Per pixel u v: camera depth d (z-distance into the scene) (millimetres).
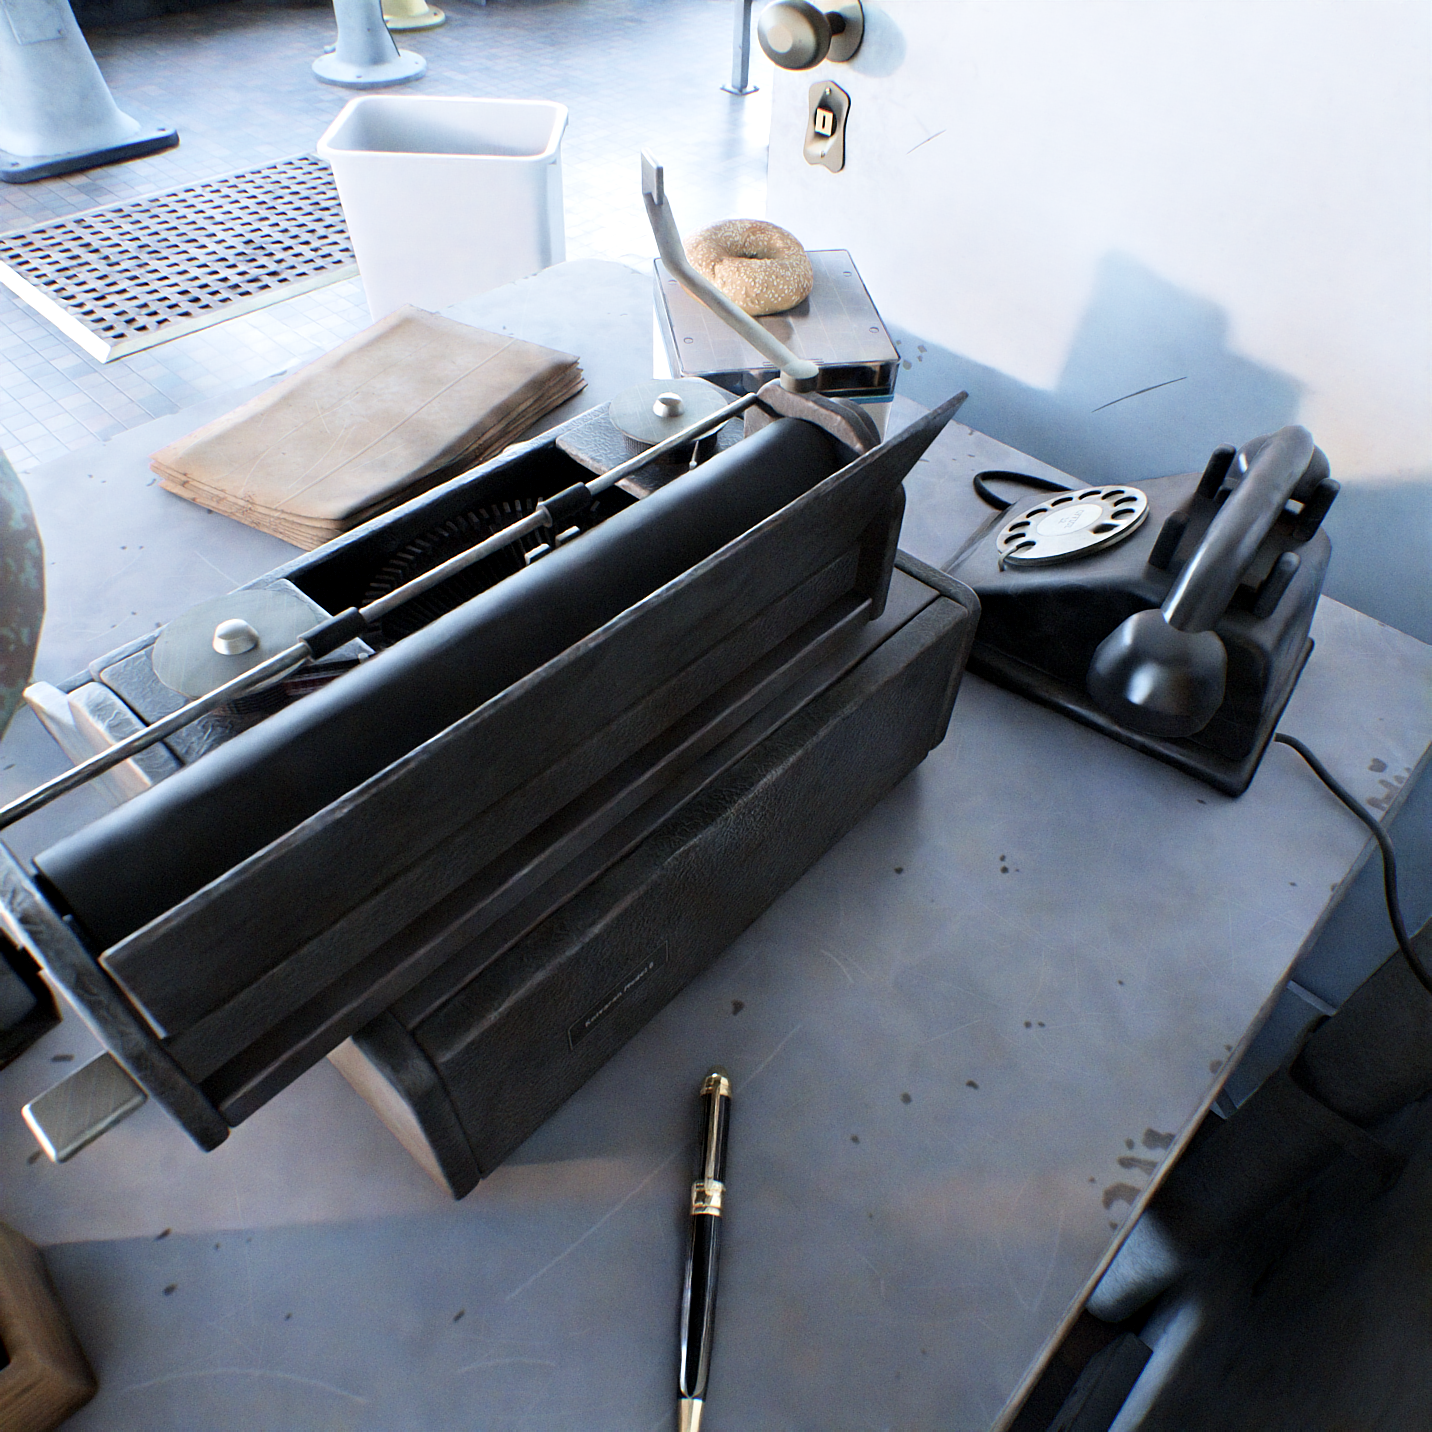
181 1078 245
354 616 302
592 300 852
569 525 447
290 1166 379
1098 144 699
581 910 328
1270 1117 695
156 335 2257
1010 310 809
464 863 309
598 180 2948
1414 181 590
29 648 197
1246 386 714
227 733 330
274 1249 360
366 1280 355
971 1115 400
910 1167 386
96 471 669
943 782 513
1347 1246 616
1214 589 438
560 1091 372
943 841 488
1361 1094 619
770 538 287
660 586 332
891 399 631
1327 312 656
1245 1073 1080
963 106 750
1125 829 496
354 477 641
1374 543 710
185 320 2301
